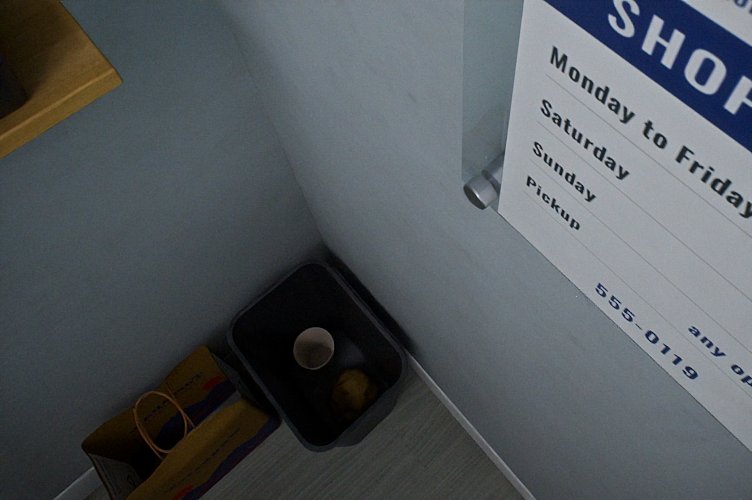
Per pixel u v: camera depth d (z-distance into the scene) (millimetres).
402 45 453
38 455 1201
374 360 1511
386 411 1425
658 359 363
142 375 1282
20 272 877
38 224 845
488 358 860
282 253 1368
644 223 286
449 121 471
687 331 316
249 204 1162
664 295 312
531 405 831
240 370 1565
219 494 1429
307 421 1329
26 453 1168
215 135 978
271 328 1409
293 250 1394
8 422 1072
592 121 269
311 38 608
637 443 587
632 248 308
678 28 201
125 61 778
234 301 1354
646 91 231
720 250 254
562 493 1046
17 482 1209
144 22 762
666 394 466
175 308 1210
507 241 530
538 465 1062
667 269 295
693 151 231
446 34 392
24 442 1142
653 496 651
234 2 755
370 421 1340
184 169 978
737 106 202
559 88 273
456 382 1205
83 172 843
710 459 476
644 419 534
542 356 655
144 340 1205
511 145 342
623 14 216
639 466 625
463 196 546
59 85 509
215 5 820
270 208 1220
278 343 1471
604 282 356
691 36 199
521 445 1072
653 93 229
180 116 901
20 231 832
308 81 712
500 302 654
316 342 1561
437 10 382
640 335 362
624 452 636
